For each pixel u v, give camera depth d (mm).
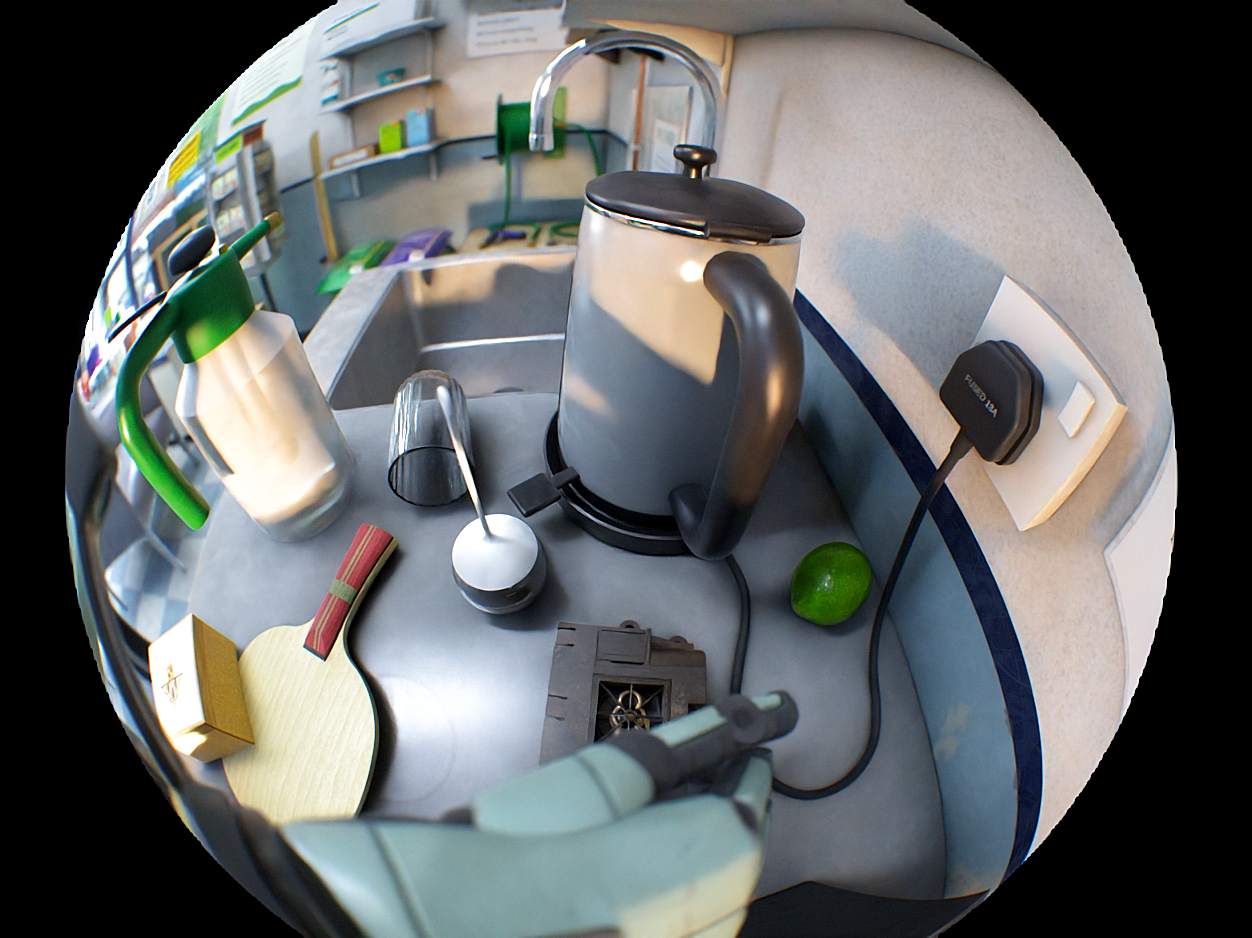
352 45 646
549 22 948
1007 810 108
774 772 209
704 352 200
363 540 265
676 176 190
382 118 1152
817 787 200
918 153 174
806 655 258
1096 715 67
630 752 88
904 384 255
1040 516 131
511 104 1113
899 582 271
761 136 366
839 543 262
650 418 231
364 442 355
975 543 197
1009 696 150
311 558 277
